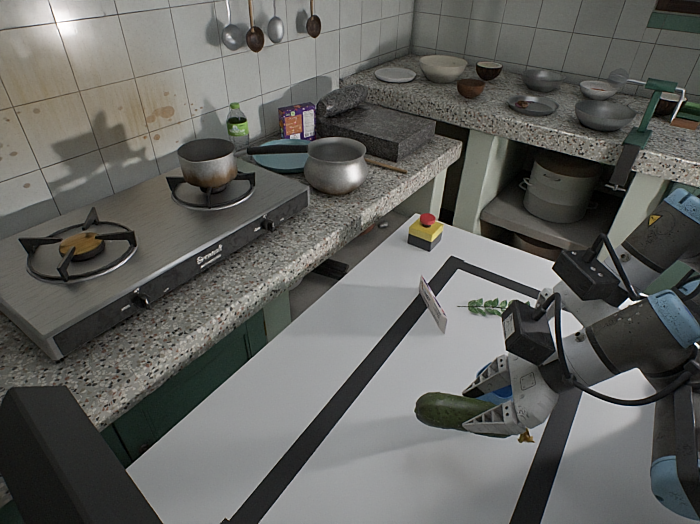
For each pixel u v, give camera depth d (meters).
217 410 0.781
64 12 1.008
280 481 0.685
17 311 0.805
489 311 0.985
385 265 1.117
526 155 2.178
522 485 0.688
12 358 0.828
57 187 1.137
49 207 1.139
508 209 1.905
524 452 0.731
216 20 1.322
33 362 0.822
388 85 1.830
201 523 0.635
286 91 1.664
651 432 0.764
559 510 0.660
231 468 0.699
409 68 2.046
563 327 0.959
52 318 0.793
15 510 0.741
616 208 1.931
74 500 0.161
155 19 1.177
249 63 1.478
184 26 1.249
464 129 2.303
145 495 0.664
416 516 0.649
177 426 0.755
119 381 0.793
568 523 0.646
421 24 2.163
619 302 0.618
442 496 0.672
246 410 0.782
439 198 1.844
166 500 0.659
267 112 1.626
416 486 0.683
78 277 0.873
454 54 2.139
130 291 0.864
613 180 1.433
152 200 1.125
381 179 1.428
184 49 1.275
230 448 0.725
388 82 1.864
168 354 0.850
